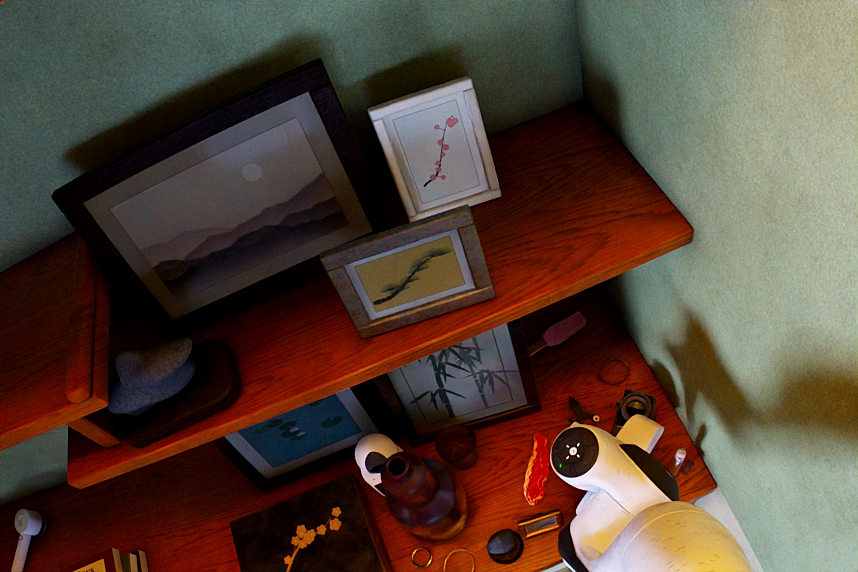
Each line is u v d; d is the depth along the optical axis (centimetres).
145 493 125.7
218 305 82.0
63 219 78.6
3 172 69.4
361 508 106.1
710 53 53.0
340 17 70.4
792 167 47.9
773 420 69.0
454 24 75.9
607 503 71.3
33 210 75.5
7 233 76.5
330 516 106.4
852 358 48.3
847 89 36.8
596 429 75.0
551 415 114.6
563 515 102.8
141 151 65.8
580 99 92.2
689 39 55.4
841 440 53.9
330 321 79.2
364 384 107.6
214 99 73.4
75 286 69.8
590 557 63.1
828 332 51.1
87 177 65.6
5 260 79.8
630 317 115.4
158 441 74.7
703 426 95.9
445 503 91.5
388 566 101.1
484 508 107.2
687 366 94.0
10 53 58.5
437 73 81.1
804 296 53.5
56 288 74.3
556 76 87.3
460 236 67.7
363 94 80.2
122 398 70.4
